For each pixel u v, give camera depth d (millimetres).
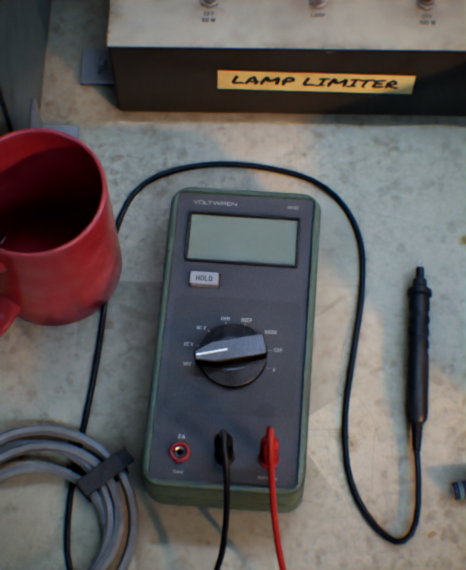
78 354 805
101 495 758
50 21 908
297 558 750
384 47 802
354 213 841
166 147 864
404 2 816
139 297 820
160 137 868
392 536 754
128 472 771
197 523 760
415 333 793
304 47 804
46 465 766
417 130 865
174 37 809
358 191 847
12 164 782
